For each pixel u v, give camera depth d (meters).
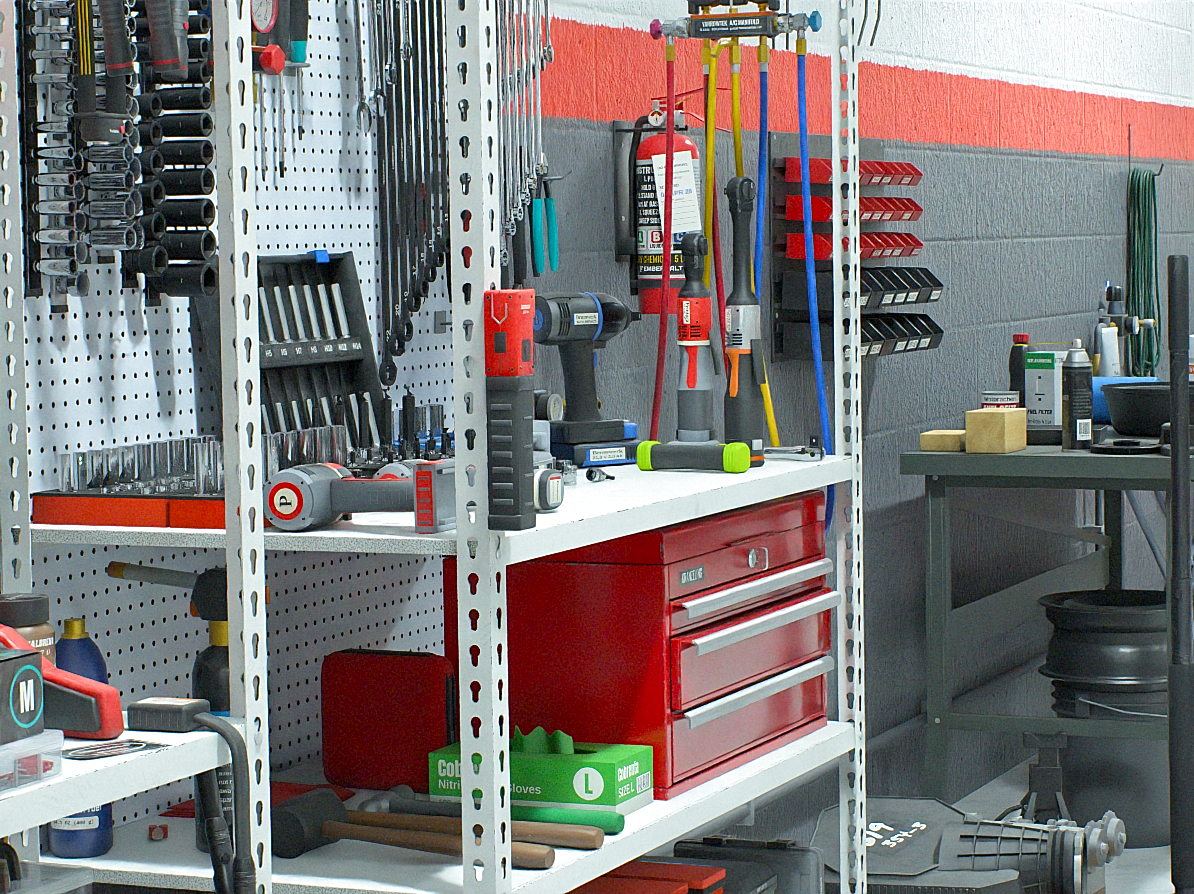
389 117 4.207
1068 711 6.571
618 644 3.759
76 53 3.493
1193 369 7.366
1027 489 7.617
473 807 3.209
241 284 2.704
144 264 3.628
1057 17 7.821
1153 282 8.833
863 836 4.322
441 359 4.440
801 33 4.284
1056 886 5.111
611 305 4.162
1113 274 8.397
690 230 5.116
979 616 6.853
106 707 2.644
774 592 4.091
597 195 5.125
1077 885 5.103
